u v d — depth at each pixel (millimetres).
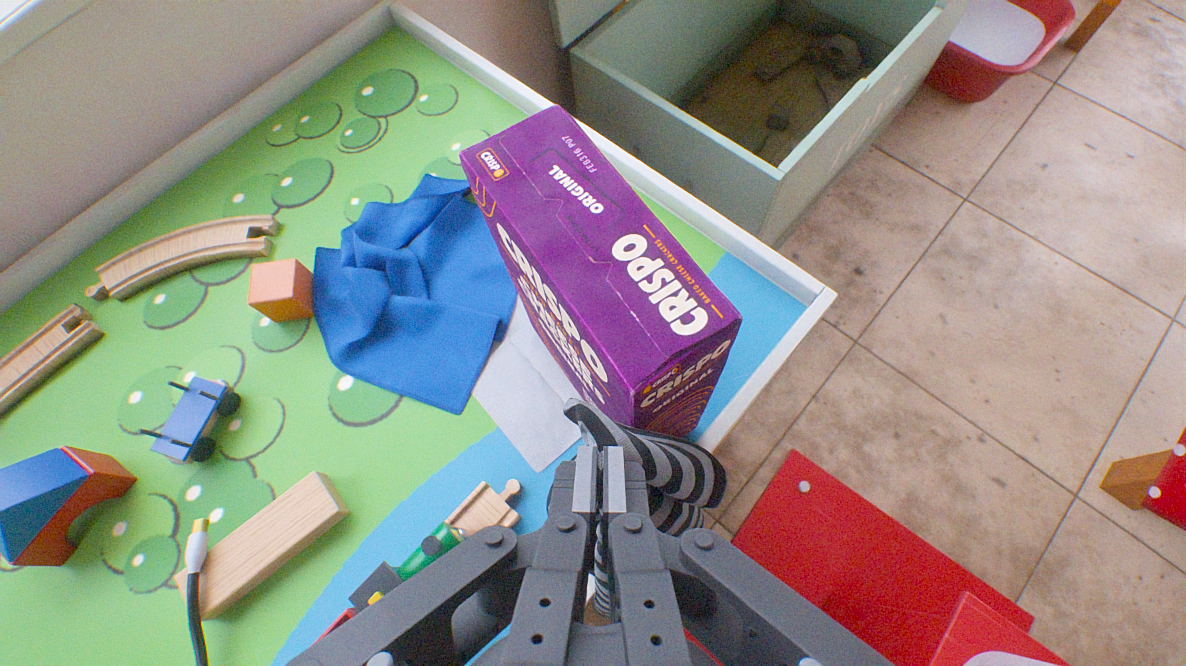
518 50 869
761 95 1257
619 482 165
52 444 455
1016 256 1128
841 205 1194
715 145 780
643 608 114
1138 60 1319
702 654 112
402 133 568
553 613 113
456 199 506
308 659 106
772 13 1304
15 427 462
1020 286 1102
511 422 444
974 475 966
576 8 816
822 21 1278
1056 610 880
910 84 1113
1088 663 849
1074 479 955
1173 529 917
